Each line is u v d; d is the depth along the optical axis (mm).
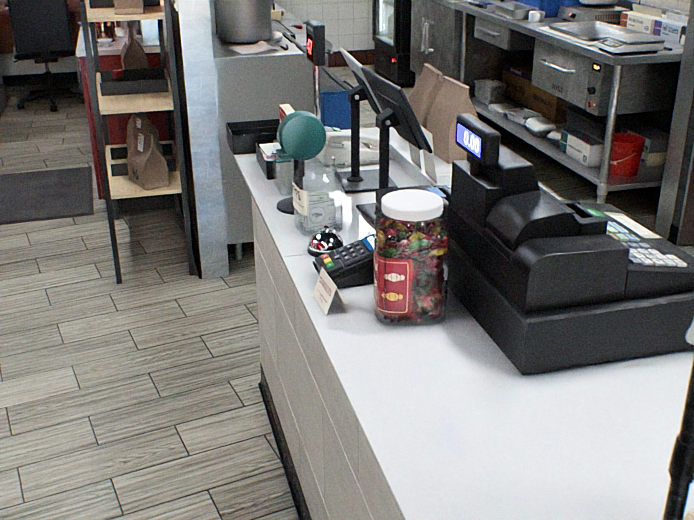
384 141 1961
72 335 3385
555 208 1404
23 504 2467
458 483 1145
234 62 3633
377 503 1507
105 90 3739
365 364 1429
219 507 2450
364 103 6877
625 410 1300
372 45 8240
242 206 3910
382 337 1513
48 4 6356
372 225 2004
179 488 2528
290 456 2525
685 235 4149
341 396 1709
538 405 1314
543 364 1381
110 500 2481
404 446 1221
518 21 4899
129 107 3555
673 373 1396
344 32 8117
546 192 1610
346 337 1513
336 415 1782
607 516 1084
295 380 2280
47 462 2645
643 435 1241
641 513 1089
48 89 6847
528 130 5158
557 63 4459
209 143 3613
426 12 6239
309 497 2271
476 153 1474
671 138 4125
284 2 7856
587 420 1277
